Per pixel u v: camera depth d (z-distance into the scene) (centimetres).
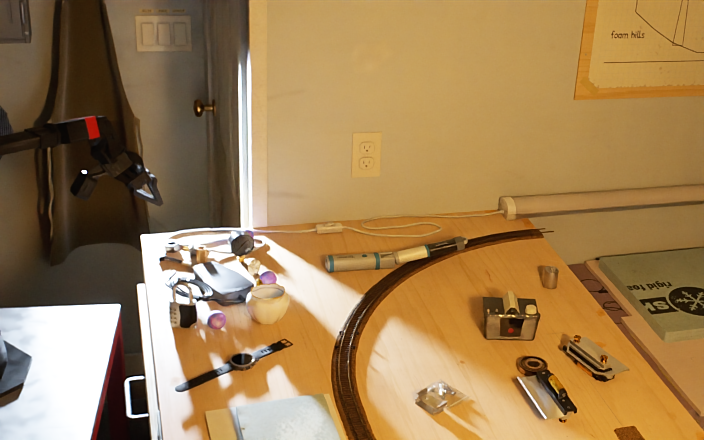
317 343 199.0
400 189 249.2
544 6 241.4
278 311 200.3
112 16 304.5
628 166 269.8
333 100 233.3
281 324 203.8
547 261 238.4
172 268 219.4
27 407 182.9
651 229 281.7
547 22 243.5
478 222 253.5
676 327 243.3
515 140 254.5
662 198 269.9
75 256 332.5
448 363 197.1
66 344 201.2
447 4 232.8
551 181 263.5
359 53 230.6
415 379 191.3
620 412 188.1
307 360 193.5
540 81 249.7
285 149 234.4
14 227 321.6
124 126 308.4
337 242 237.1
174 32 311.7
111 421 223.6
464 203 257.3
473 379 193.1
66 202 317.8
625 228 278.4
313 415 175.1
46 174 317.9
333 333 202.7
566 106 255.3
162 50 313.2
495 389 190.9
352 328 204.0
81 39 304.0
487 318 203.5
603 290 264.6
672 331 241.5
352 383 187.1
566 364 200.6
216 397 180.8
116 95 311.7
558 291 226.2
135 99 317.4
